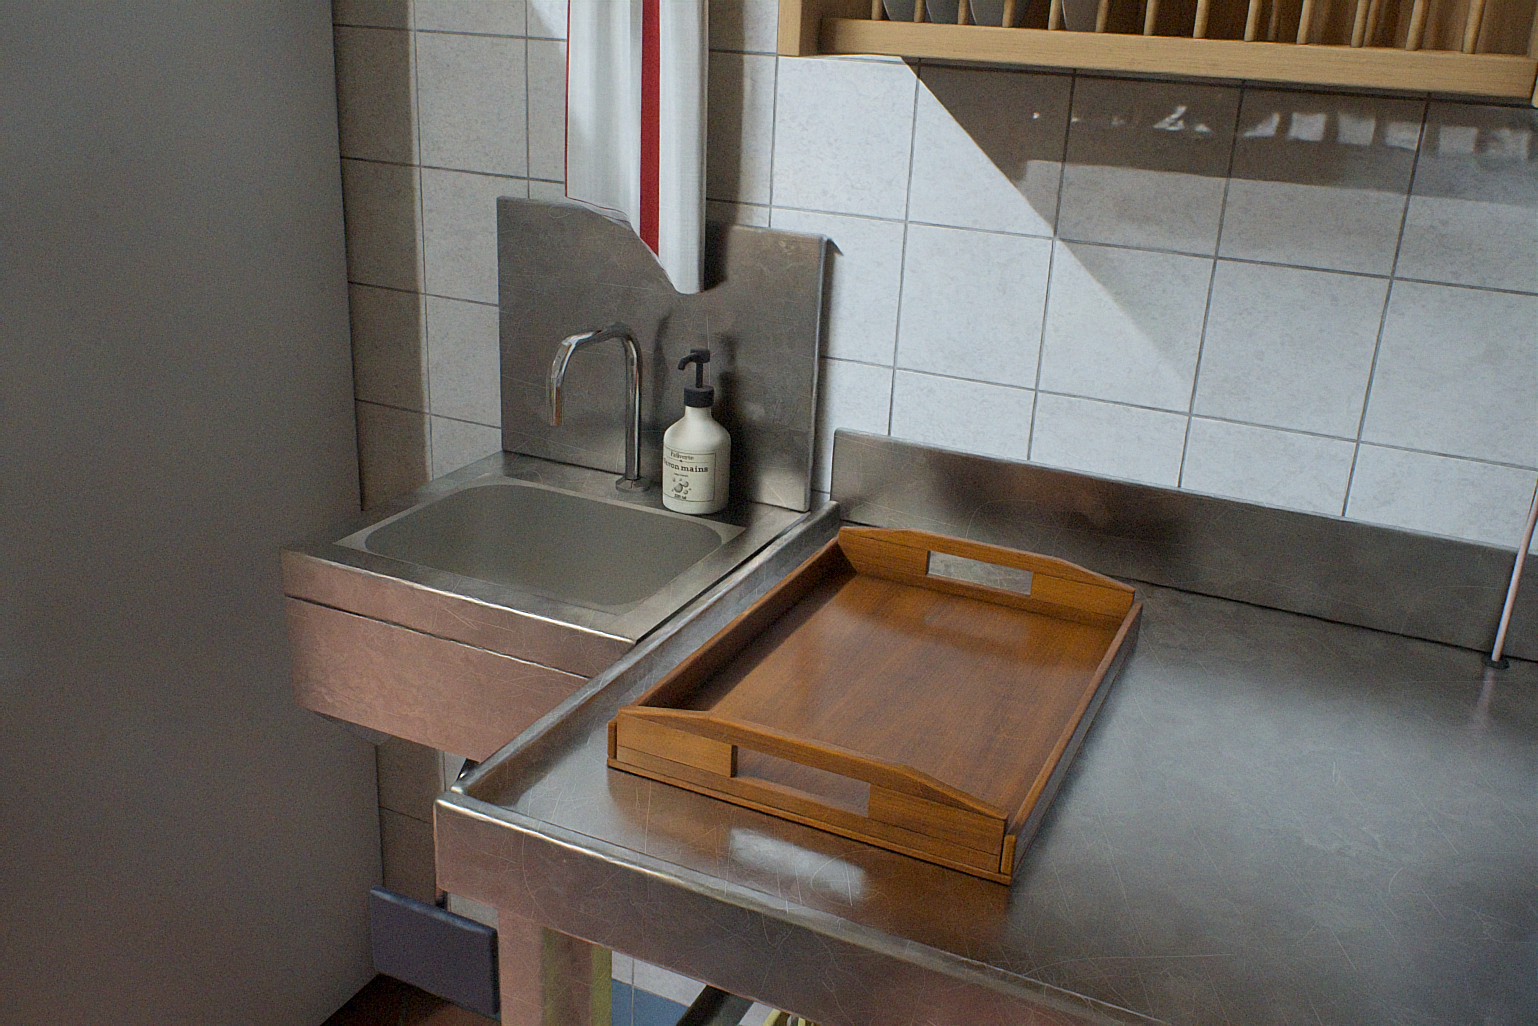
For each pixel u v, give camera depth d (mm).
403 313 1674
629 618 1224
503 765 947
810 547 1404
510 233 1550
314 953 1867
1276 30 1110
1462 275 1177
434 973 1353
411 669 1308
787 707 1069
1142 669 1177
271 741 1710
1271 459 1291
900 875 882
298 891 1811
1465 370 1198
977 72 1299
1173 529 1329
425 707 1315
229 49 1449
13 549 1326
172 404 1469
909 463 1427
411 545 1460
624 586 1527
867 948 785
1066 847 920
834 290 1426
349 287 1697
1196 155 1239
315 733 1783
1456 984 806
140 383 1426
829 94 1366
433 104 1566
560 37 1473
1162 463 1335
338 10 1583
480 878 901
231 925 1706
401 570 1299
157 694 1526
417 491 1502
